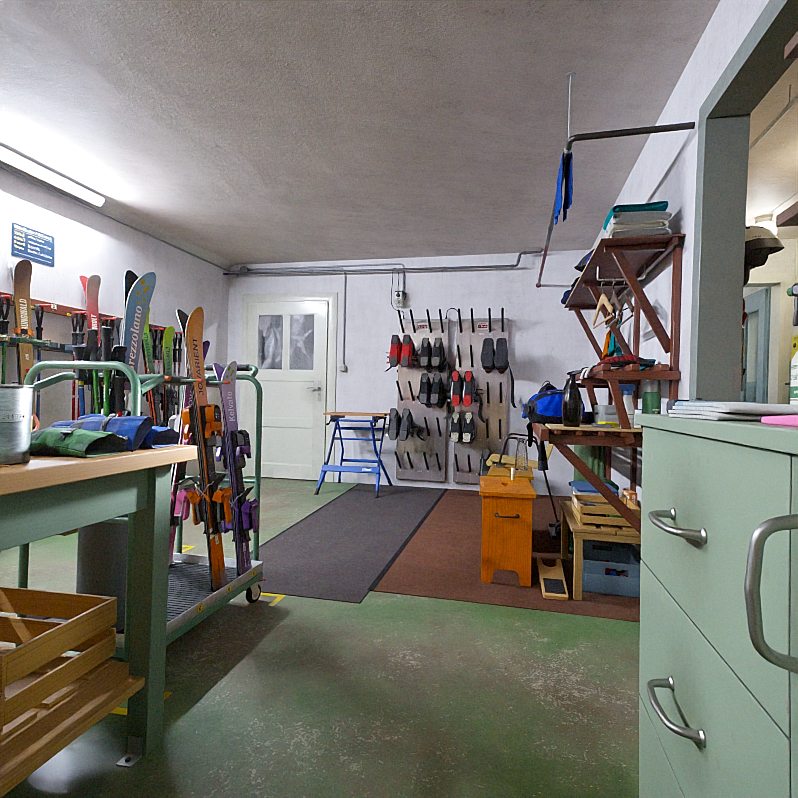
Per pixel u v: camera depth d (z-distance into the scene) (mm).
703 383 1931
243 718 1417
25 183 3329
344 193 3587
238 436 2087
